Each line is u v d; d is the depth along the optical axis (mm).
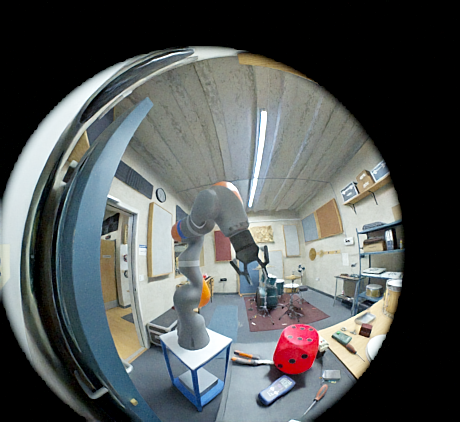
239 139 1202
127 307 2714
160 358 1075
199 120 906
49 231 385
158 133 1022
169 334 742
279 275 3376
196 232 529
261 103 500
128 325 1816
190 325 614
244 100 540
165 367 919
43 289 300
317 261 2536
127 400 81
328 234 1883
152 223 1637
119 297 2709
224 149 1386
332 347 173
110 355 119
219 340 657
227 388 205
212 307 2987
